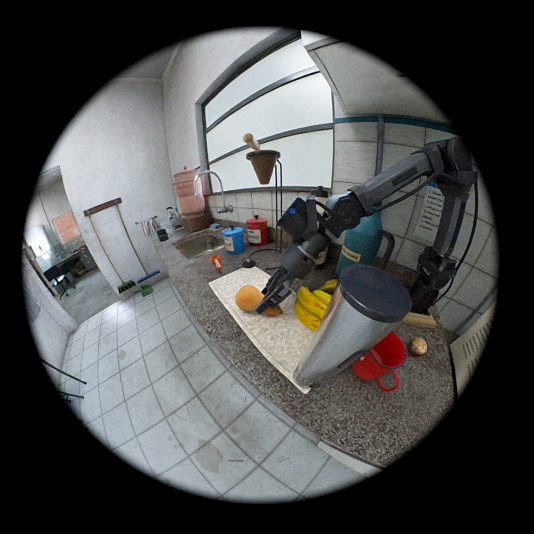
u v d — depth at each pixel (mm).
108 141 656
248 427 501
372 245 280
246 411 594
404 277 336
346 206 180
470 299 143
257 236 643
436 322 190
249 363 218
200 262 567
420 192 212
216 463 280
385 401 111
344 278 72
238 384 759
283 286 229
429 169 94
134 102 585
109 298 1477
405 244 309
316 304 243
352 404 128
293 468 257
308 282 415
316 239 233
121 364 718
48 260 1143
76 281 1912
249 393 703
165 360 863
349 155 314
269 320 301
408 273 321
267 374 199
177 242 879
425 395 80
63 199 1333
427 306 212
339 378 173
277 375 196
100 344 810
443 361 106
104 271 1174
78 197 660
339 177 377
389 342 166
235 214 878
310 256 253
